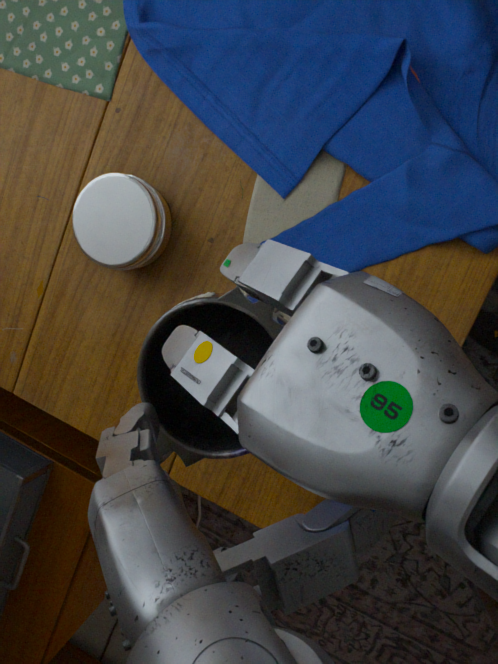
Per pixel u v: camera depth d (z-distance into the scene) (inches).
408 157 15.75
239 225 17.54
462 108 15.33
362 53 15.50
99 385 19.51
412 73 15.37
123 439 10.17
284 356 7.61
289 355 7.57
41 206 19.42
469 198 15.19
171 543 7.08
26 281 19.90
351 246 16.57
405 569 45.45
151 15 17.37
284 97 16.33
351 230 16.53
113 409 19.45
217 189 17.61
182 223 18.05
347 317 7.34
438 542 5.80
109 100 18.29
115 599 6.83
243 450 12.49
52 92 18.86
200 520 50.10
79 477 27.98
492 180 14.99
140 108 18.04
